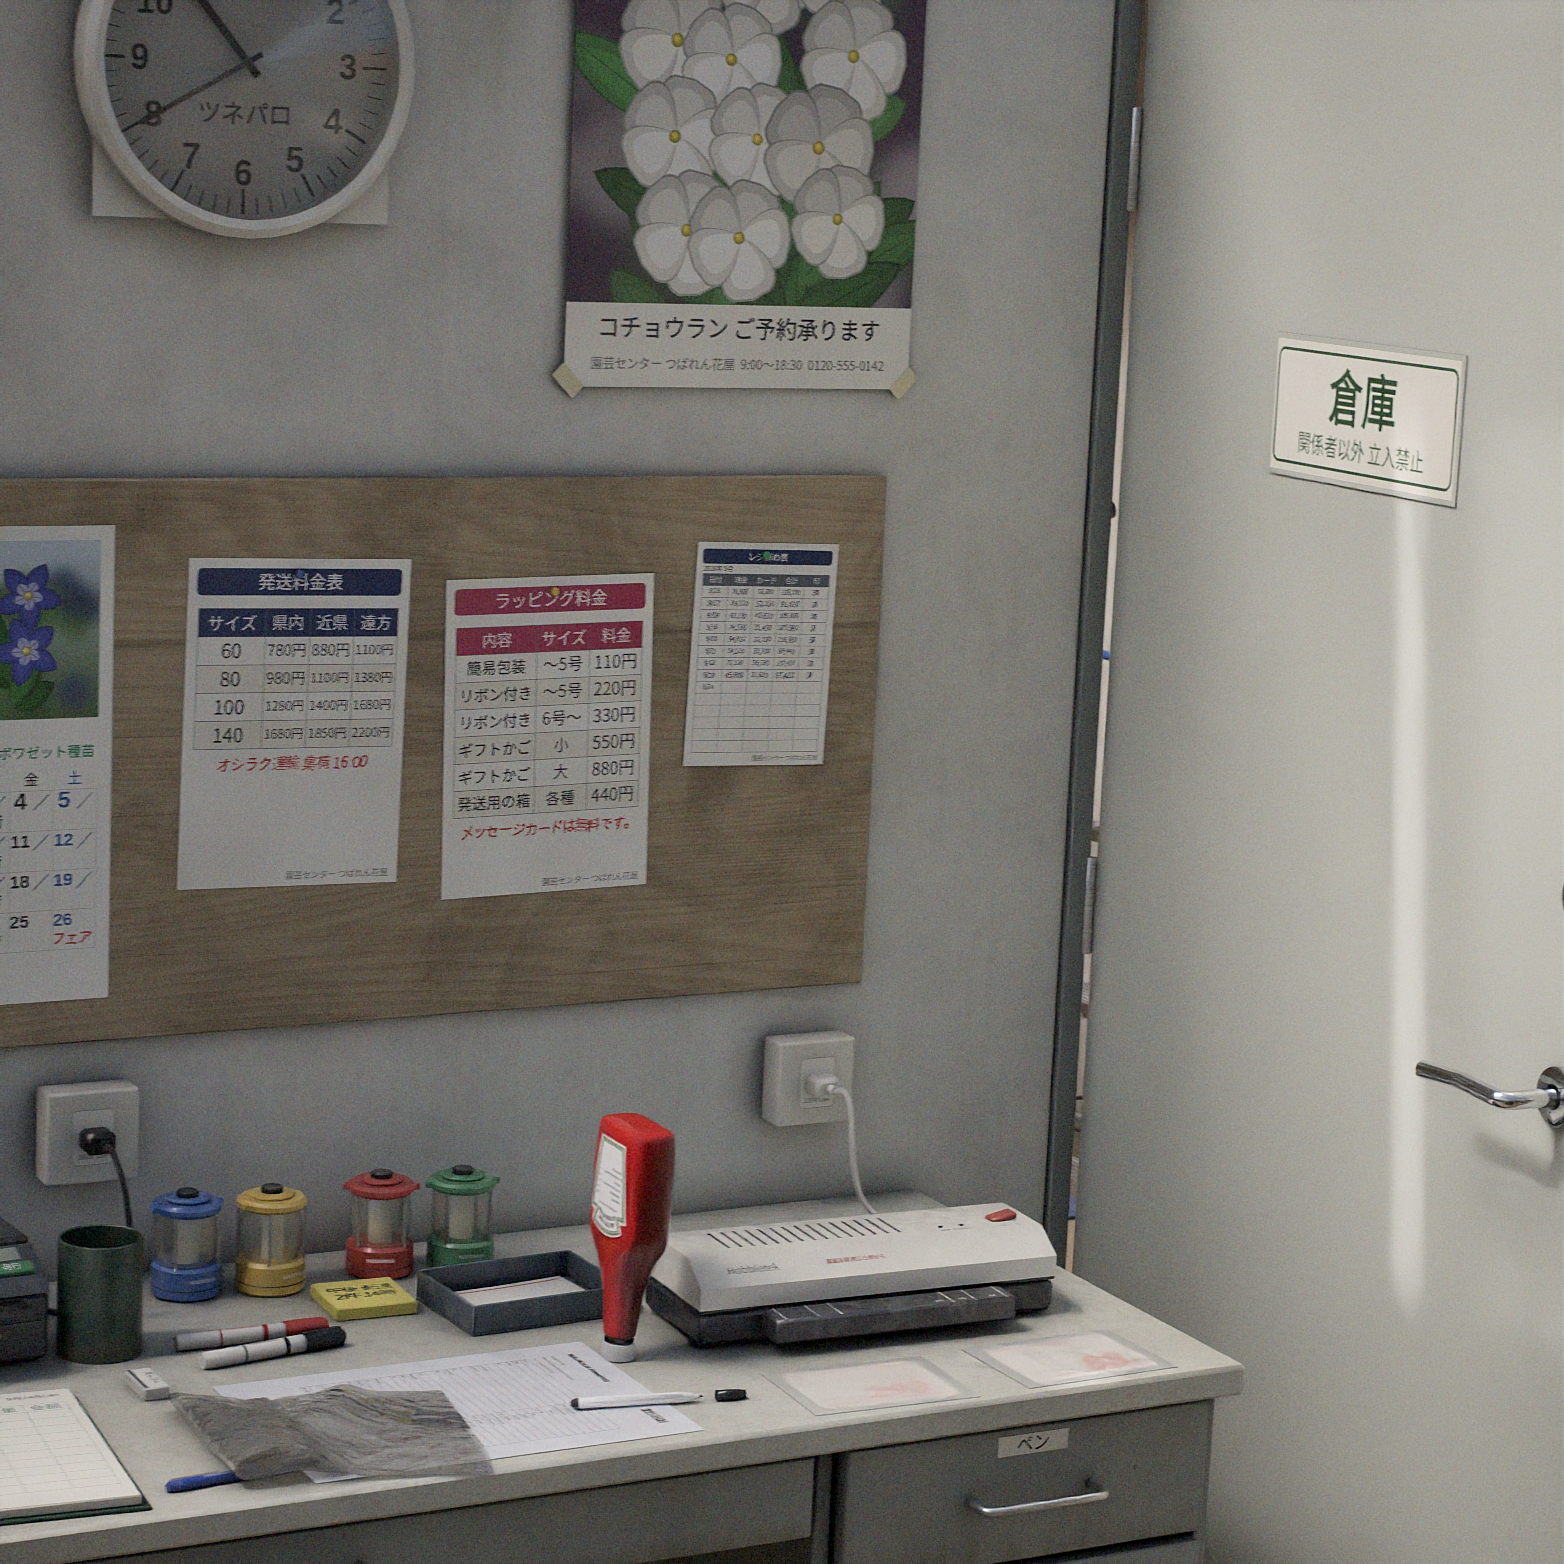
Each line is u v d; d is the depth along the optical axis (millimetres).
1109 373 3722
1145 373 3698
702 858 3588
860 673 3635
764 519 3556
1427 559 3277
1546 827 3135
